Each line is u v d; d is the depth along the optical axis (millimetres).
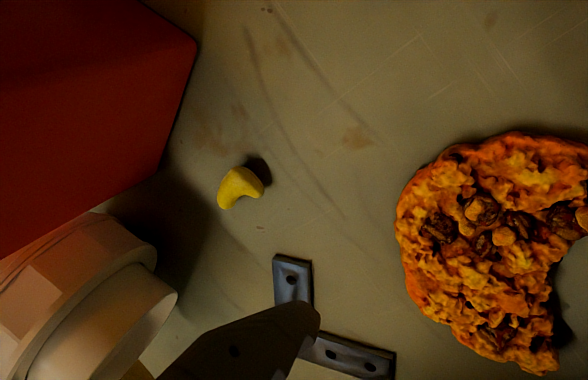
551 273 150
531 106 131
